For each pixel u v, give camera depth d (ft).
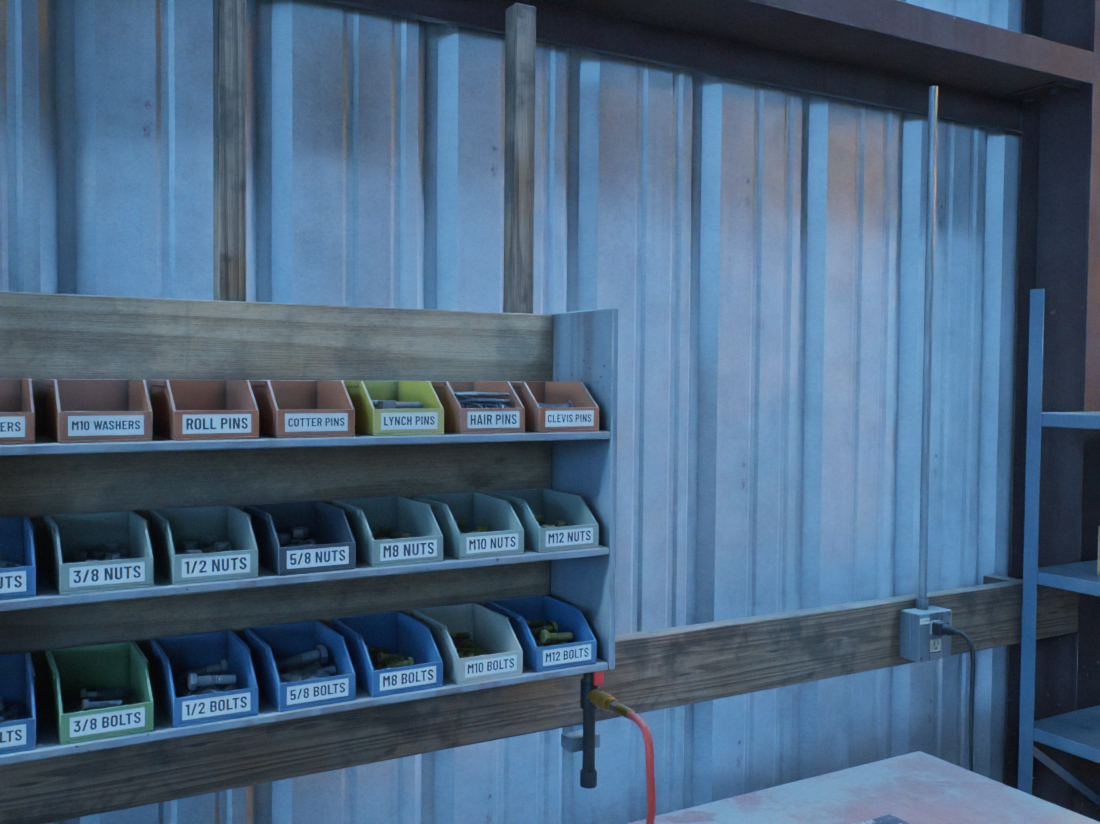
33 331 4.463
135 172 5.315
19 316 4.434
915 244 8.185
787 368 7.555
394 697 4.711
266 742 5.088
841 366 7.807
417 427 4.727
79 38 5.237
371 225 5.947
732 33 7.022
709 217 7.216
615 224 6.766
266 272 5.766
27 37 5.052
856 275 7.873
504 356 5.590
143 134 5.327
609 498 5.262
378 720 5.373
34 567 3.972
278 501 5.012
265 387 4.582
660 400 6.993
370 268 5.953
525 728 5.807
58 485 4.532
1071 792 8.356
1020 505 8.850
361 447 5.210
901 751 8.334
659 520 7.023
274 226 5.765
